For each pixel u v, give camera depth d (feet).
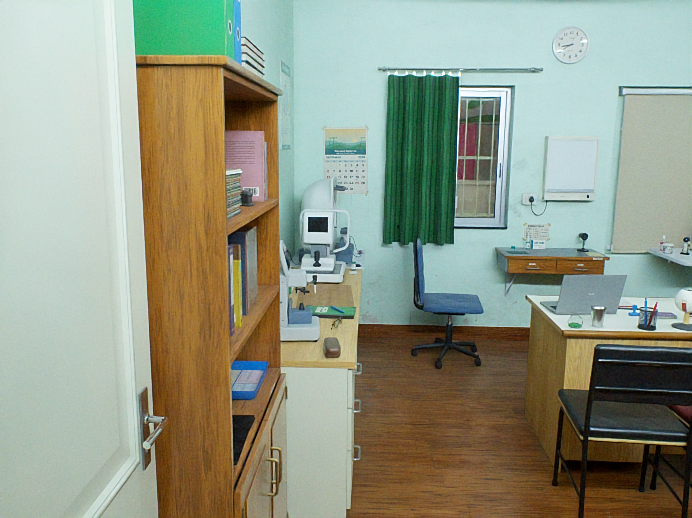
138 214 4.324
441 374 14.310
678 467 10.232
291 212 15.901
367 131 16.038
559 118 15.768
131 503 4.287
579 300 10.299
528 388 11.895
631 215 16.346
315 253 12.508
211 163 4.501
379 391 13.285
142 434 4.433
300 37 15.694
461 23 15.461
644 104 15.830
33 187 2.992
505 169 16.451
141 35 4.500
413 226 16.355
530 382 11.756
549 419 10.489
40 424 3.093
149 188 4.555
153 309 4.722
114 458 4.028
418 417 12.028
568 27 15.236
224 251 4.615
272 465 6.565
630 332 9.475
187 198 4.556
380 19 15.530
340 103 15.944
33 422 3.028
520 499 9.259
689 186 16.146
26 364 2.957
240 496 4.984
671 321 10.081
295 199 16.445
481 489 9.519
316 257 12.515
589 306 10.370
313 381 8.043
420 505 9.080
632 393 7.853
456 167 15.777
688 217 16.289
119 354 4.092
